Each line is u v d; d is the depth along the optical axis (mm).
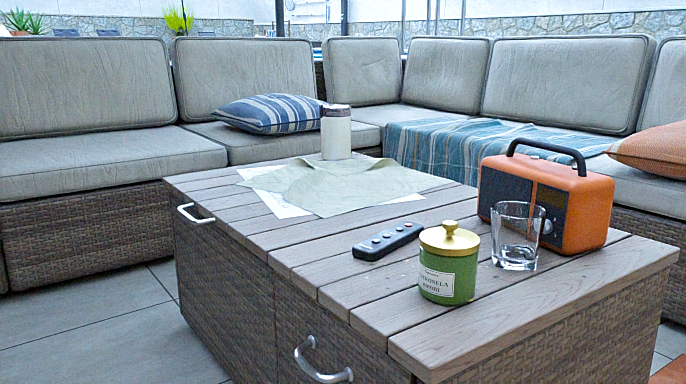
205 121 2308
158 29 16086
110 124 2036
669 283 1369
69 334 1390
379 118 2366
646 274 821
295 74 2460
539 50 2123
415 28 10279
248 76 2335
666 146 1318
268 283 893
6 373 1237
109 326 1424
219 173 1343
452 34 9529
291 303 831
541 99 2119
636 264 811
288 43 2446
